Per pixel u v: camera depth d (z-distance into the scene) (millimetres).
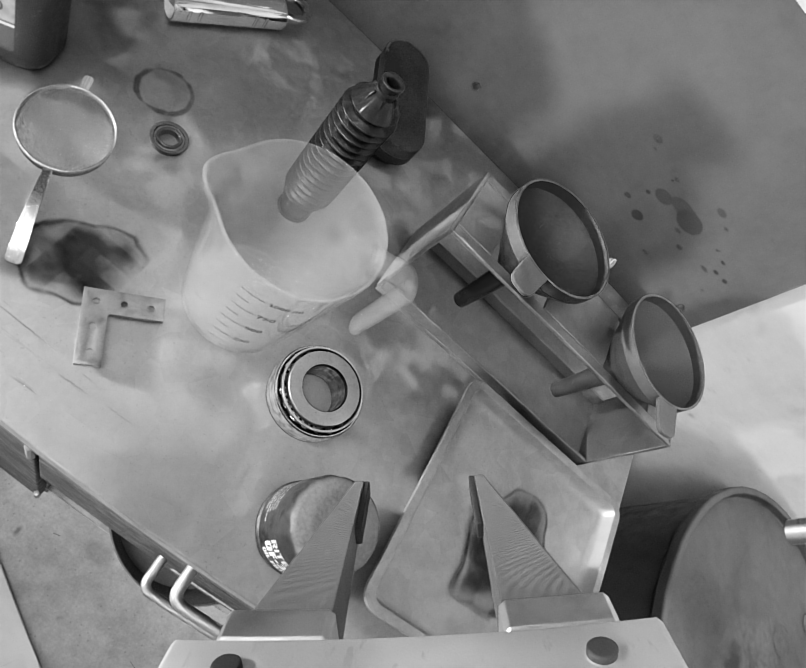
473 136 725
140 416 404
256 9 559
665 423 466
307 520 375
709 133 586
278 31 608
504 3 588
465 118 711
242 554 411
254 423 450
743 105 549
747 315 746
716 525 809
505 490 561
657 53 554
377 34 680
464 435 556
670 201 664
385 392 528
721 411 893
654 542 778
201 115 518
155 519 386
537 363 645
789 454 888
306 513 377
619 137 638
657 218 688
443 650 105
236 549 410
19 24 391
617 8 541
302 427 447
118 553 941
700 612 724
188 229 474
